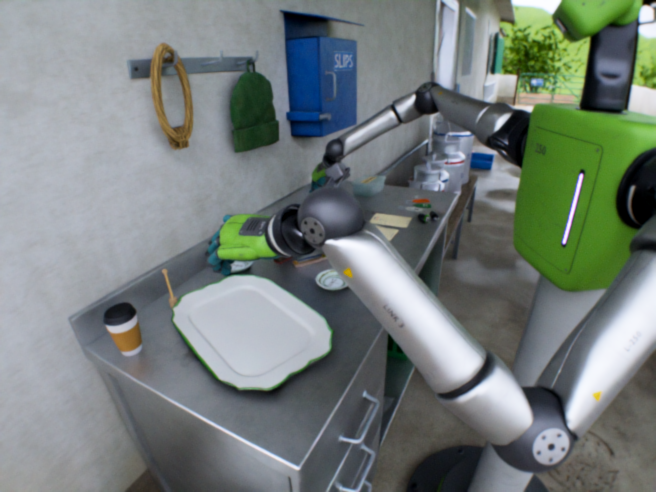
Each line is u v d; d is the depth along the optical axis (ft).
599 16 1.395
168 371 2.294
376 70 6.573
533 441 1.106
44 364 2.296
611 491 3.695
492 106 2.652
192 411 2.009
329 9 4.720
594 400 1.107
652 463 3.865
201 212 3.400
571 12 1.449
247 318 2.755
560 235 1.903
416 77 9.007
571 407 1.119
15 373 2.120
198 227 3.401
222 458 2.277
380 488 4.141
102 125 2.393
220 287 3.096
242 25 3.378
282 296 2.938
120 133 2.528
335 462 2.330
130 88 2.518
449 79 13.373
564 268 1.897
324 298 2.979
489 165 16.623
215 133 3.367
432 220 4.377
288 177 4.621
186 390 2.150
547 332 2.298
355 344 2.473
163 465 3.052
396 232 4.092
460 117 2.941
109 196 2.550
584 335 1.223
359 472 3.071
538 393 1.212
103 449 2.820
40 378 2.280
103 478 2.846
